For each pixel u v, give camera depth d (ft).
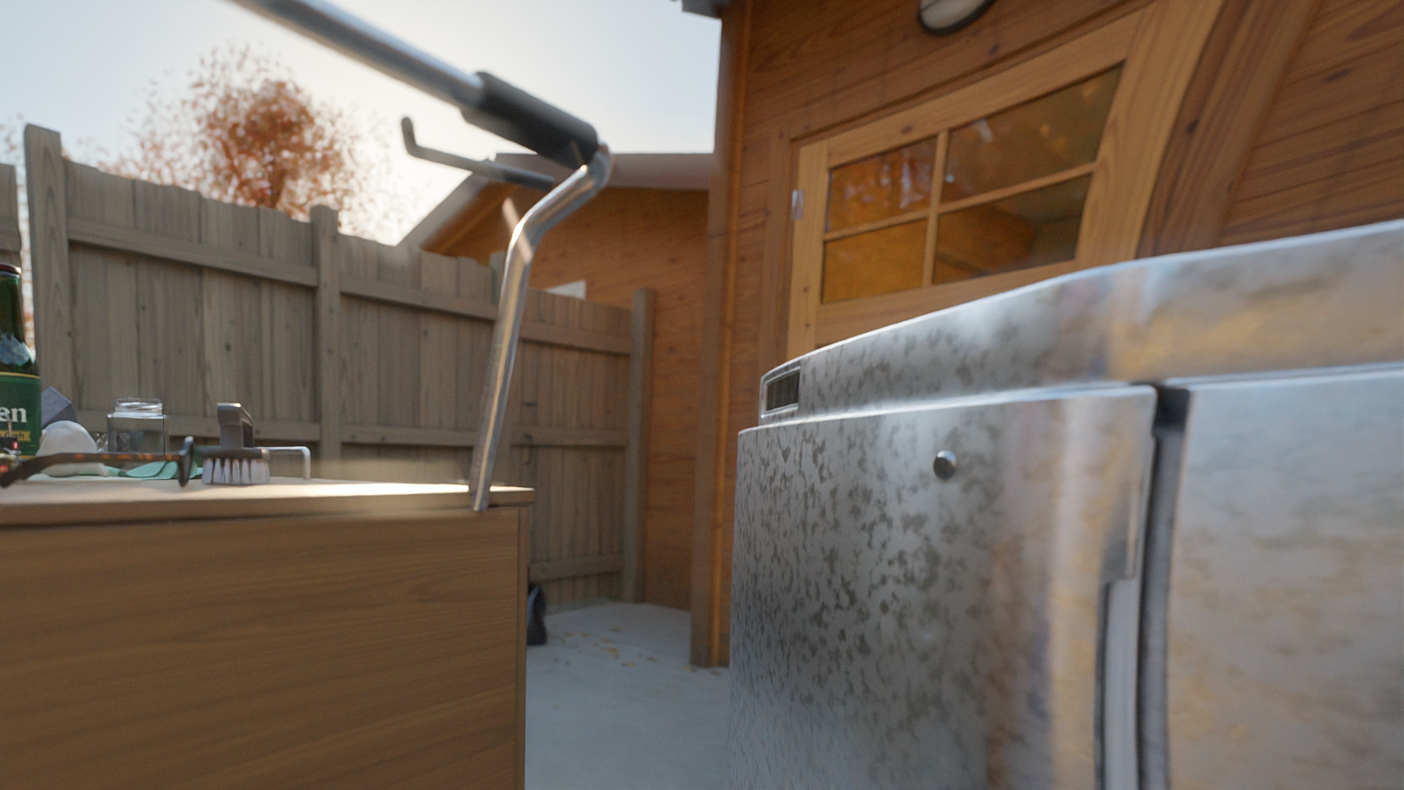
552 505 12.973
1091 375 1.979
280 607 1.801
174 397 8.663
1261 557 1.909
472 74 1.508
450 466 11.368
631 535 14.238
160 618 1.609
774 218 9.196
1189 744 1.948
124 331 8.306
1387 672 1.916
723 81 9.421
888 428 2.481
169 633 1.624
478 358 11.589
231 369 9.067
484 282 11.567
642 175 12.949
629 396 14.167
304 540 1.834
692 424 13.508
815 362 3.206
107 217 8.140
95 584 1.517
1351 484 1.891
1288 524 1.901
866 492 2.593
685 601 13.751
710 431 9.669
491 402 2.162
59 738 1.492
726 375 9.721
